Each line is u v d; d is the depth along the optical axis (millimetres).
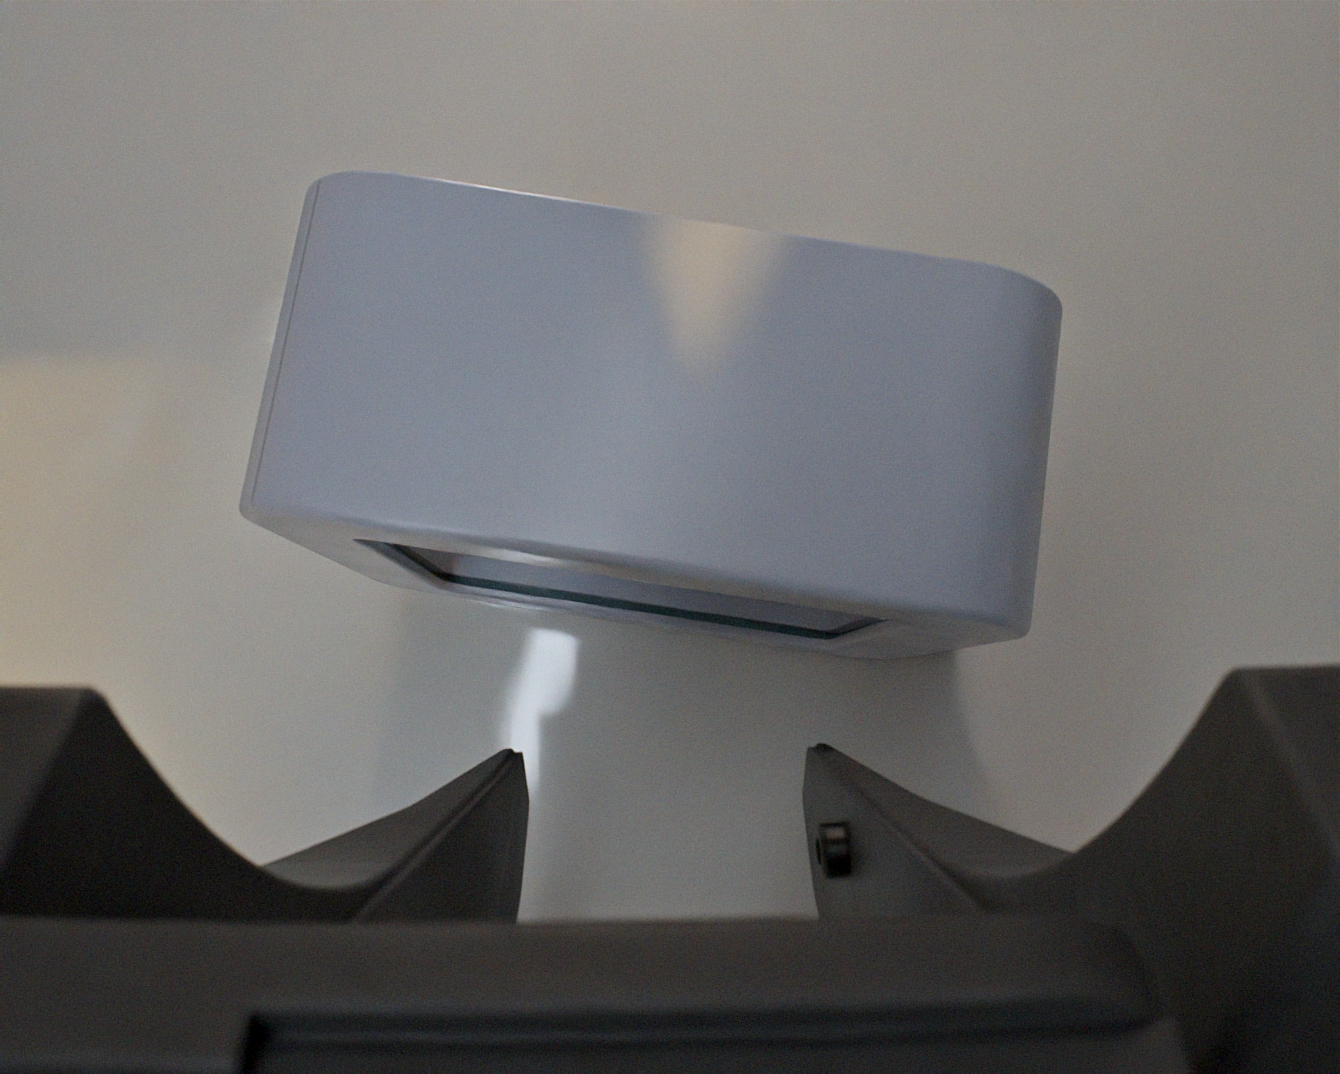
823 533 152
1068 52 286
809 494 153
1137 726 260
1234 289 278
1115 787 258
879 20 286
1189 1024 52
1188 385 273
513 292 156
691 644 261
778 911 252
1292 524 269
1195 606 265
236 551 261
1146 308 276
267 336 269
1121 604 265
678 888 252
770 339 156
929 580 151
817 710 259
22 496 262
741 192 278
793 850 254
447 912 109
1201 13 289
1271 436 272
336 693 257
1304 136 285
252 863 65
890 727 259
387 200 157
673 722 258
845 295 157
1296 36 289
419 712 257
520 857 152
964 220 278
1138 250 278
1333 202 282
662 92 282
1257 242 280
